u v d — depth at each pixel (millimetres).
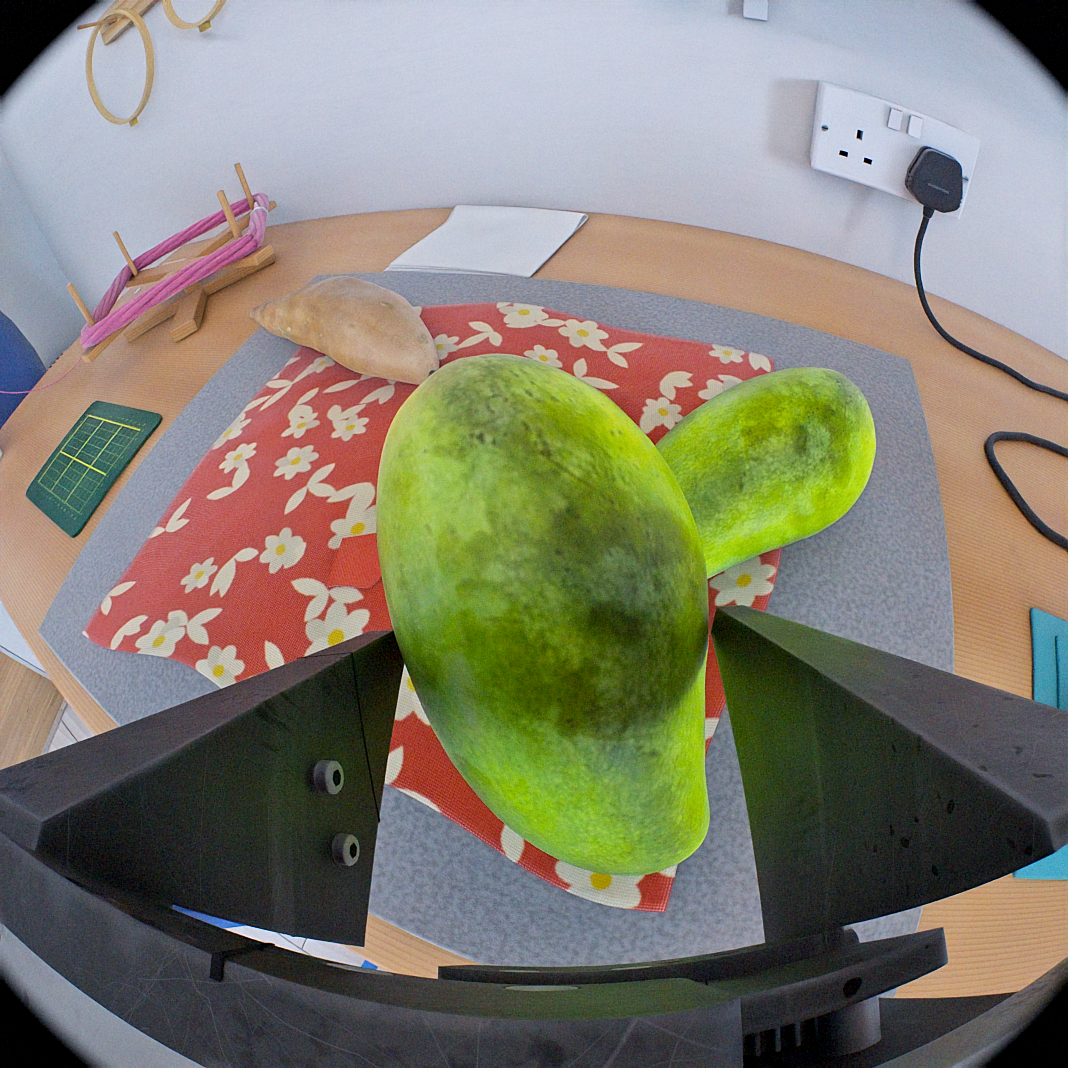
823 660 61
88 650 216
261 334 367
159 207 598
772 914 64
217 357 385
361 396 298
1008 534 215
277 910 52
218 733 52
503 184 467
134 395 381
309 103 411
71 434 365
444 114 405
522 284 355
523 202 480
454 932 142
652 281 368
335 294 275
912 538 209
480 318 331
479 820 166
